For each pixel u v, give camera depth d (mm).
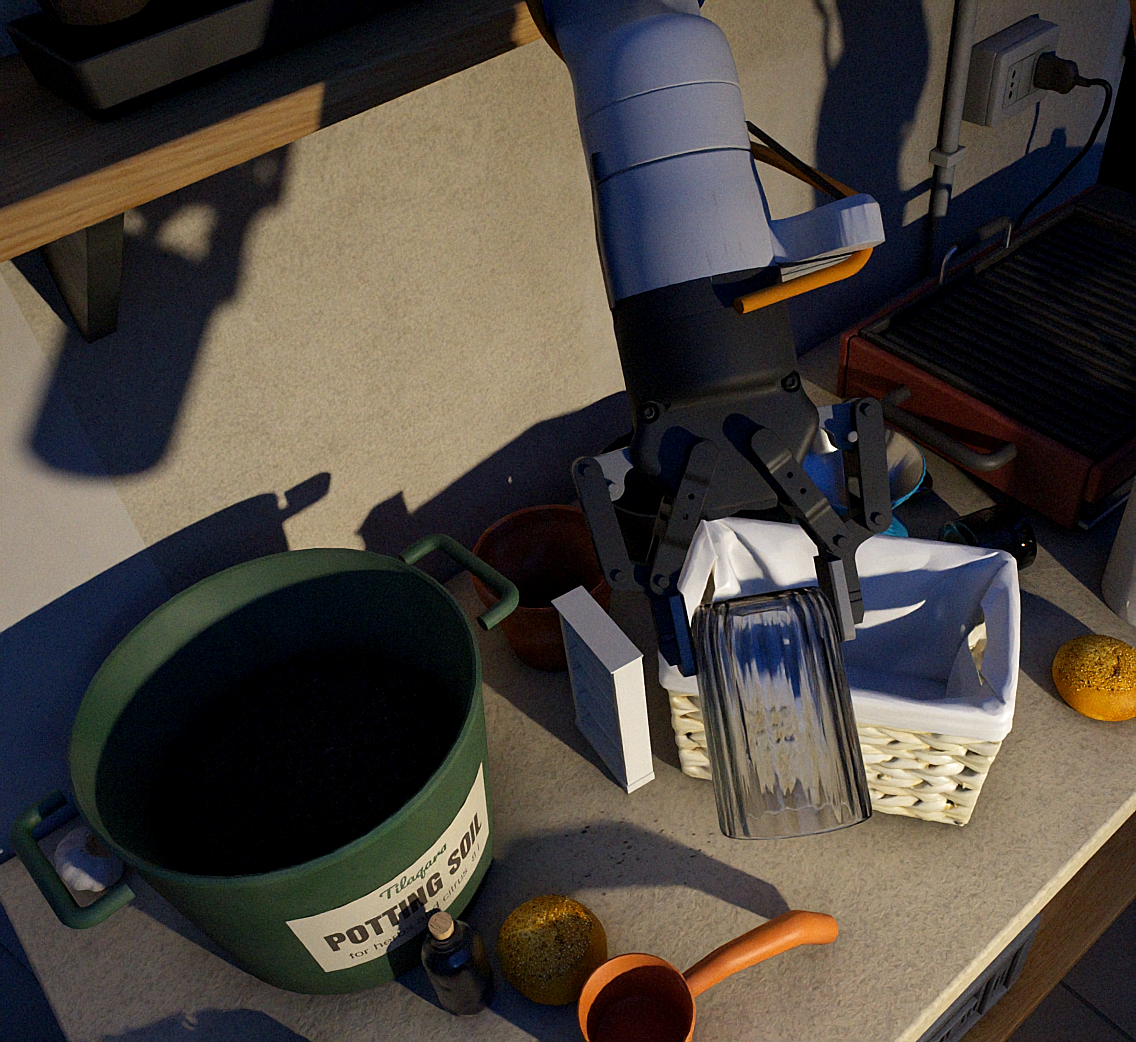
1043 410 996
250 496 869
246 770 772
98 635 844
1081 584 961
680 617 487
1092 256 1153
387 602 805
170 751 781
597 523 479
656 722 906
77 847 823
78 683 854
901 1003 727
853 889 786
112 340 734
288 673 832
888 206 1225
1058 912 1408
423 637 798
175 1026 767
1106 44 1347
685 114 443
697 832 831
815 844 814
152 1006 779
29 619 799
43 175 493
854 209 440
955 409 1020
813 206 1139
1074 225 1206
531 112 857
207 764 770
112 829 672
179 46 530
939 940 754
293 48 572
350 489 931
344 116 552
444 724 779
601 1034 729
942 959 744
